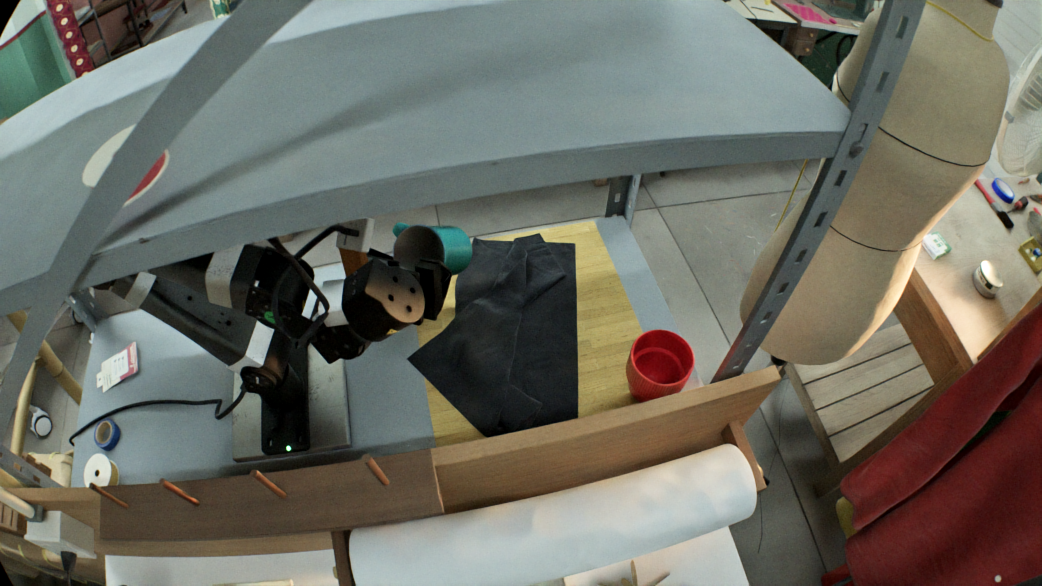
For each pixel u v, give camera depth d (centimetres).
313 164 29.9
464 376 75.9
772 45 42.7
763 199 231.6
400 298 50.9
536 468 56.5
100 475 59.2
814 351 84.5
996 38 215.3
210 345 55.1
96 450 64.1
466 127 31.9
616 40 40.4
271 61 39.4
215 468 65.4
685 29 42.9
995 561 34.7
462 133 31.5
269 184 28.9
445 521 52.8
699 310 192.2
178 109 20.7
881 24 29.6
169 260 28.5
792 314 80.2
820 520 142.2
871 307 75.1
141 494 43.9
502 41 39.7
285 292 48.4
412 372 76.9
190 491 45.1
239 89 36.7
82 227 23.2
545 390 75.4
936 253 95.7
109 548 58.5
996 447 36.8
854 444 139.5
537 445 50.9
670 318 83.5
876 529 57.4
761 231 218.6
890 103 48.9
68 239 23.3
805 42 212.8
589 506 53.0
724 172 242.2
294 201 28.4
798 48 215.4
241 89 36.6
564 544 50.7
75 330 178.4
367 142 31.1
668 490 53.8
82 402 69.1
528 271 88.2
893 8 24.9
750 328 55.4
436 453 50.0
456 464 50.0
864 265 69.3
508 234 93.8
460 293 84.3
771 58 40.7
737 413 60.3
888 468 56.2
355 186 28.9
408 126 32.1
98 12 288.9
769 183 239.2
